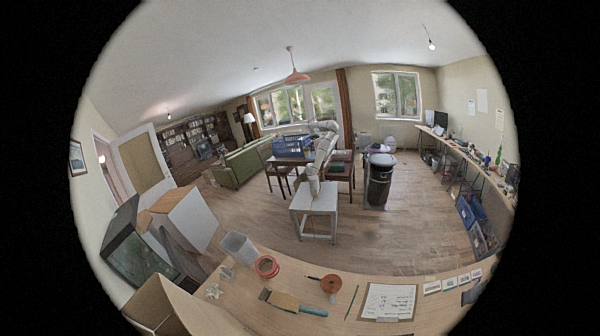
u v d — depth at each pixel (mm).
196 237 1277
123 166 847
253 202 2257
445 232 735
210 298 304
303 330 218
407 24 474
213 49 938
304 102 3741
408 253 823
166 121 2897
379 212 1455
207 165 4466
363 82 2676
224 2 325
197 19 374
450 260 440
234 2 364
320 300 325
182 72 1066
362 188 1993
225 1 318
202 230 1427
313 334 197
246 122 4195
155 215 1004
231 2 353
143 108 1181
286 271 472
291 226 1620
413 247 847
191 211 1331
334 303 301
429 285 182
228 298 343
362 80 2661
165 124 3065
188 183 3772
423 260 662
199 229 1378
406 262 753
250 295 368
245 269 493
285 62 2067
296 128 4210
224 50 1062
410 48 1014
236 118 5134
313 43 1389
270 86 3711
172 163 3250
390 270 767
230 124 5489
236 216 1966
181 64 883
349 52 1727
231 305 312
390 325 133
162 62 613
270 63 1968
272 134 4598
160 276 132
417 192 1489
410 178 1830
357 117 3211
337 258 1084
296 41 1287
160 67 662
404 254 837
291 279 432
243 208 2139
